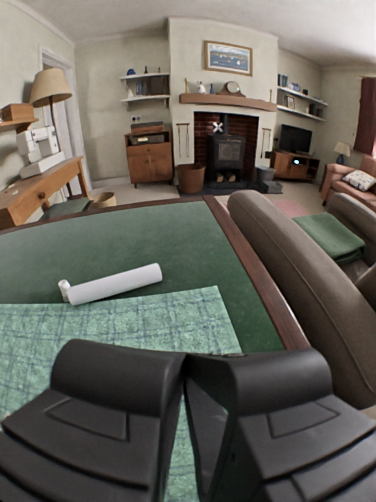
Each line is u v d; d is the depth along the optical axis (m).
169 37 1.262
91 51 1.306
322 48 1.075
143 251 0.298
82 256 0.289
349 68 1.192
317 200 2.255
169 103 2.076
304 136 2.453
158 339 0.177
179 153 2.255
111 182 2.665
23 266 0.265
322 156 2.641
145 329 0.186
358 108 1.480
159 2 0.684
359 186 1.497
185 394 0.060
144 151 2.136
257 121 2.123
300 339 0.169
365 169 1.545
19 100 0.711
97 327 0.184
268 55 1.426
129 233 0.341
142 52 1.508
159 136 2.075
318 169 2.843
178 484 0.061
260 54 1.423
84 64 1.415
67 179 0.992
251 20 0.953
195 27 1.140
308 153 2.859
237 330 0.187
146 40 1.385
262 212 0.552
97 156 2.368
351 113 1.653
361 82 1.136
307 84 1.957
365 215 0.620
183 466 0.076
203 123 2.347
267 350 0.165
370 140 1.482
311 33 0.839
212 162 2.352
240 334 0.183
